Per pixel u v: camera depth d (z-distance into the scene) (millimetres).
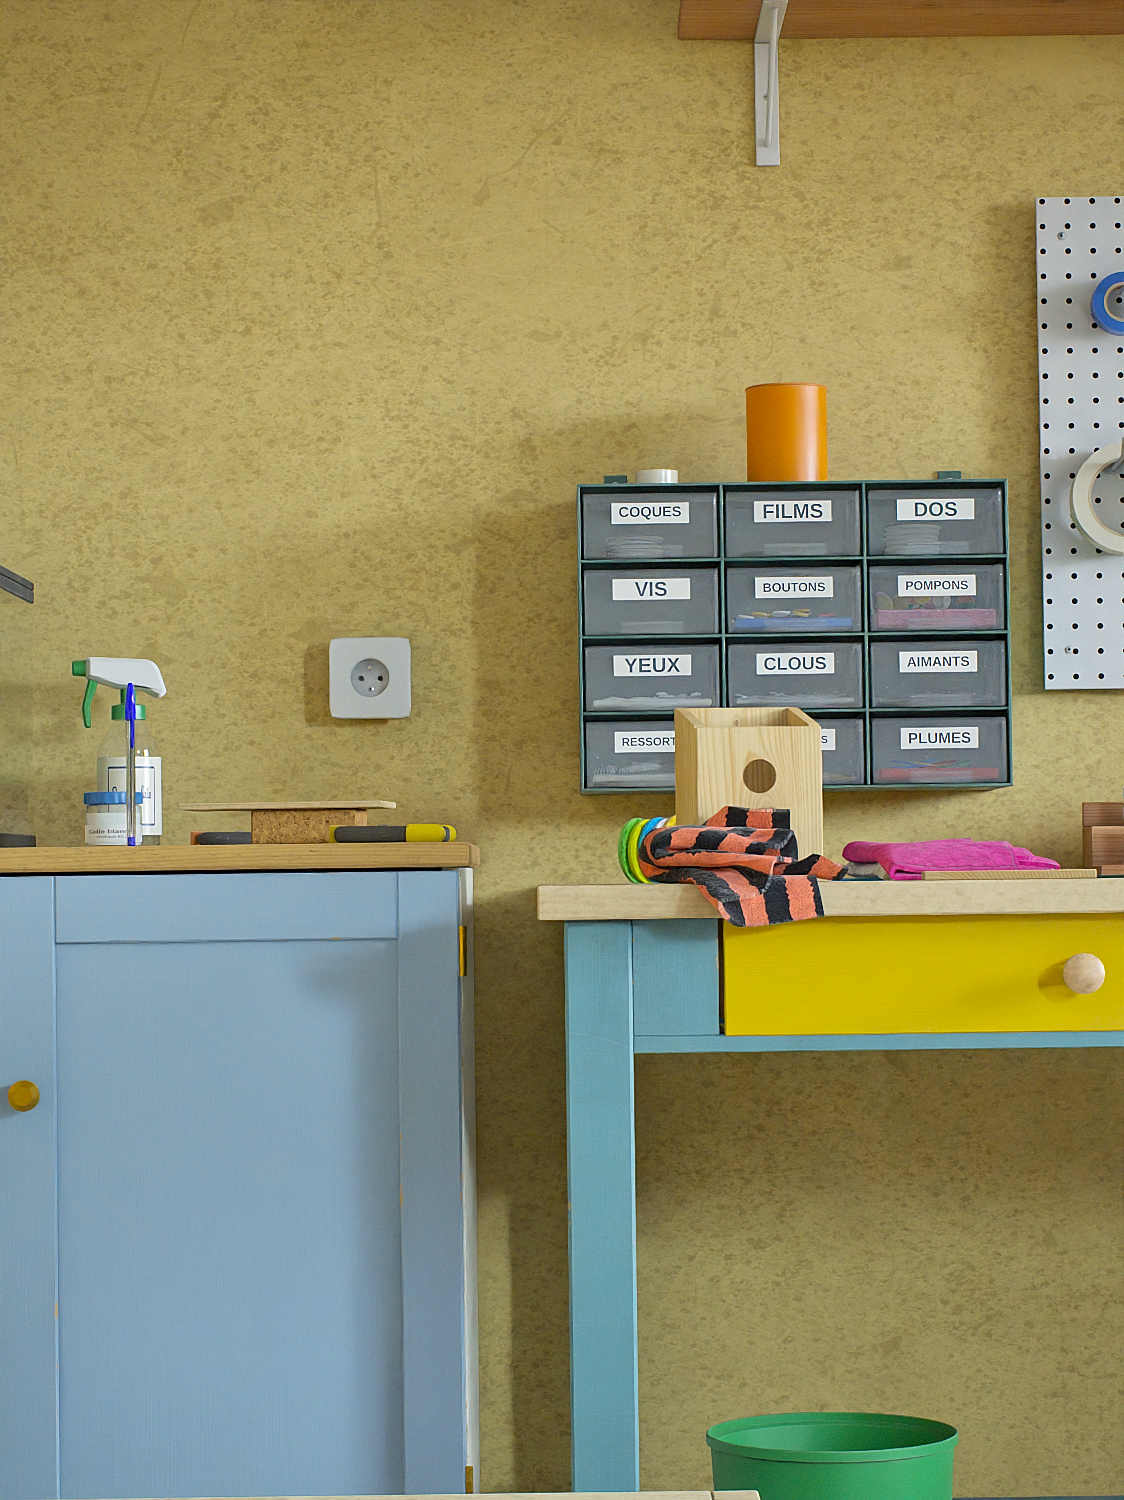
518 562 3539
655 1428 3506
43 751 3532
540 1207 3514
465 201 3553
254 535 3540
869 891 2867
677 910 2866
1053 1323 3508
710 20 3474
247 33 3559
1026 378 3545
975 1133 3516
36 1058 3102
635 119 3556
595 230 3551
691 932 2894
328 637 3536
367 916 3106
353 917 3106
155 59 3559
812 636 3393
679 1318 3510
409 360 3547
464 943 3106
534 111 3556
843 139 3554
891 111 3555
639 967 2892
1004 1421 3504
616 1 3560
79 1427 3096
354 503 3541
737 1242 3512
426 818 3529
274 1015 3109
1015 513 3540
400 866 3106
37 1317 3093
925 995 2889
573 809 3529
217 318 3548
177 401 3545
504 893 3526
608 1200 2879
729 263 3550
